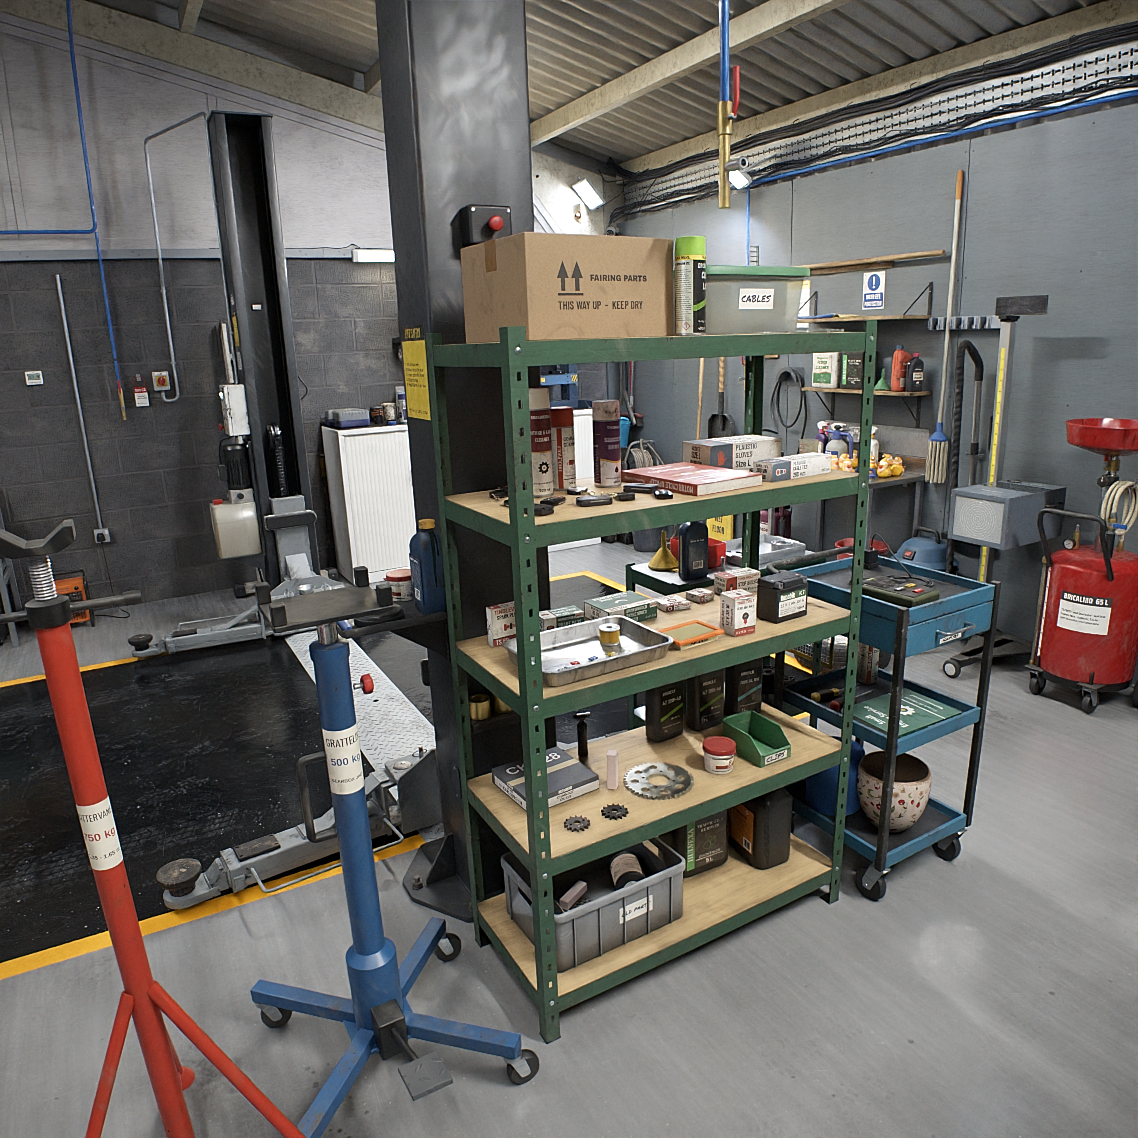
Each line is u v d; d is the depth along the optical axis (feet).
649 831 6.186
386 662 13.924
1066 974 6.537
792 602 6.707
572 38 14.857
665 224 19.670
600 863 7.560
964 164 12.790
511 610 6.389
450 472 6.200
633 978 6.782
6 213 14.944
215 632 14.634
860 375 14.767
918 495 14.543
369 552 18.518
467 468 6.761
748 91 15.853
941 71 12.825
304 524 15.688
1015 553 13.220
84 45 14.900
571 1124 5.467
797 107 15.544
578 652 6.203
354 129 17.719
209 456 17.810
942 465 13.936
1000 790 9.319
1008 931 7.079
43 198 15.218
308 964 7.039
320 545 19.485
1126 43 10.450
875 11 12.243
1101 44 10.605
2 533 3.752
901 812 7.546
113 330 16.332
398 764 8.941
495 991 6.691
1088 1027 5.995
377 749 10.786
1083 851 8.119
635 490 6.038
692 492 5.872
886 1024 6.174
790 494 6.142
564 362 4.956
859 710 7.680
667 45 14.386
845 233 15.102
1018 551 13.167
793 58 14.072
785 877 7.388
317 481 19.117
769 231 16.764
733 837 7.784
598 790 6.637
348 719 5.229
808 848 7.798
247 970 6.974
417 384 6.748
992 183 12.443
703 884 7.345
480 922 7.100
